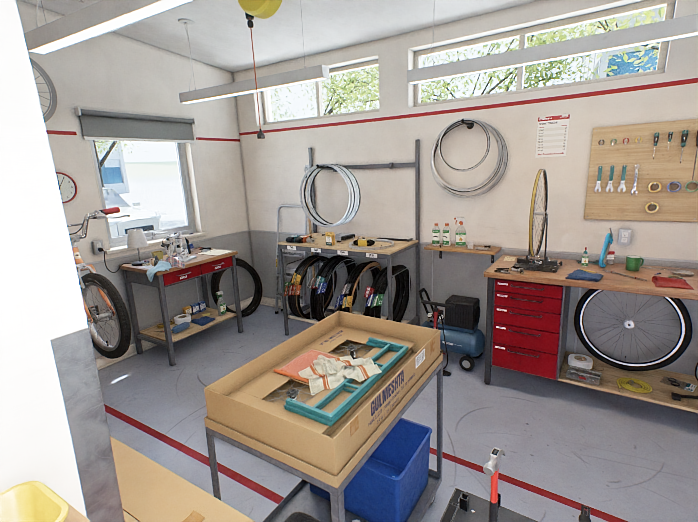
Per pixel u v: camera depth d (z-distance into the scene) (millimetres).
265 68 4442
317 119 4222
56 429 620
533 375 3299
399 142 3788
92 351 649
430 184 3713
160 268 3512
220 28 3468
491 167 3398
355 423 1283
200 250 4325
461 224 3514
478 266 3636
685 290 2413
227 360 3775
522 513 2050
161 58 3986
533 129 3175
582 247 3169
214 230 4676
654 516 2025
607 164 2959
